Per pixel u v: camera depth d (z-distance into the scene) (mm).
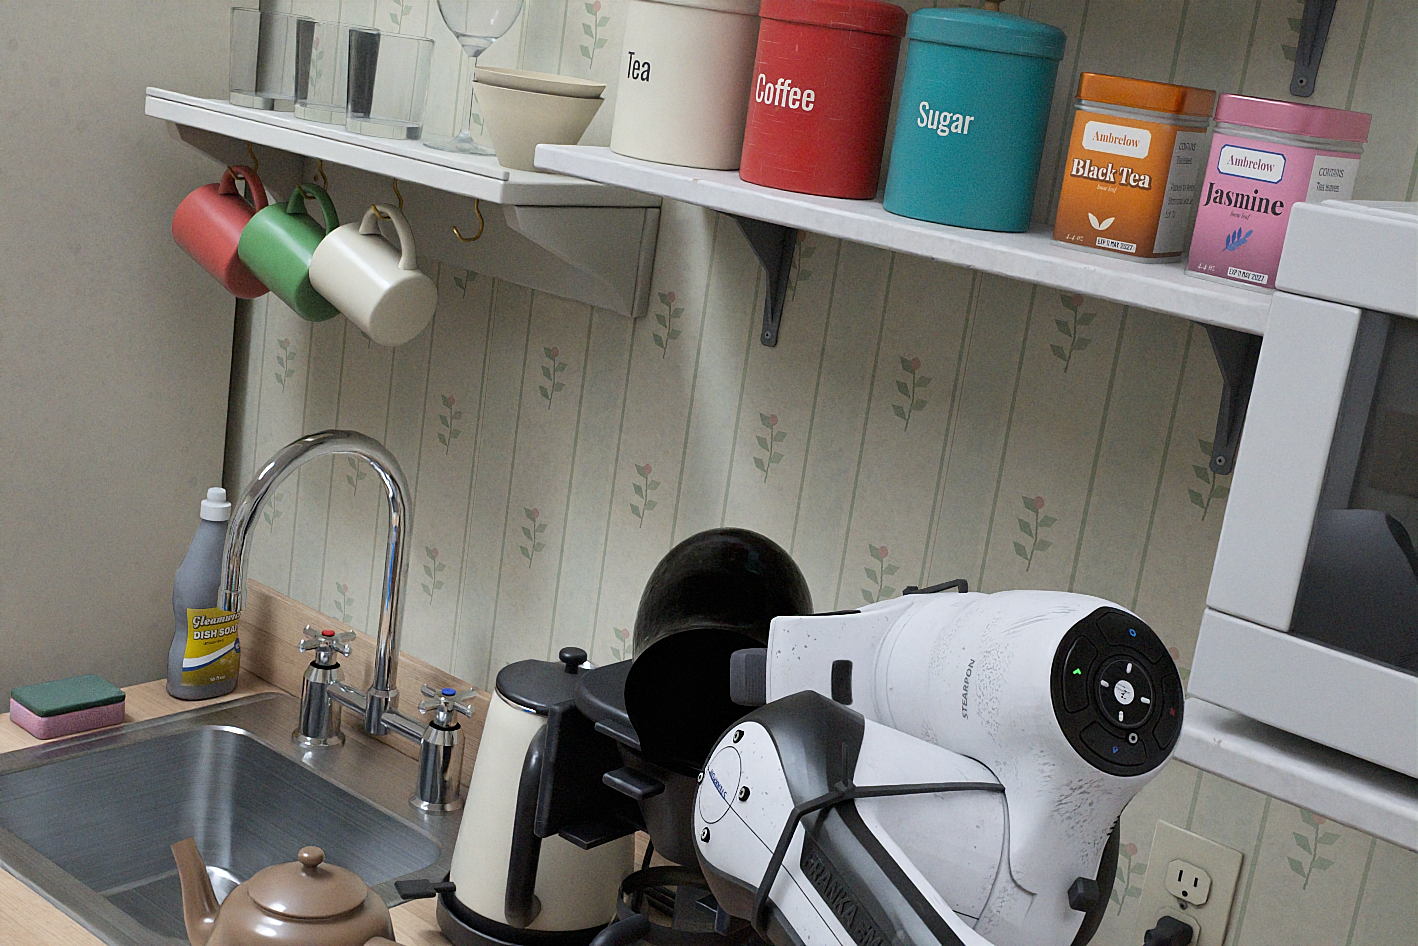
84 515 1951
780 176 1373
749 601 1085
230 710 1946
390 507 1774
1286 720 919
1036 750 776
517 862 1437
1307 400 895
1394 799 891
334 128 1736
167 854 1898
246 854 1905
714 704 1166
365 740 1916
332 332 1968
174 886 1881
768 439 1610
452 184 1539
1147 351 1374
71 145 1827
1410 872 1289
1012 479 1459
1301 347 894
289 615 2001
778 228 1562
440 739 1762
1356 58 1255
